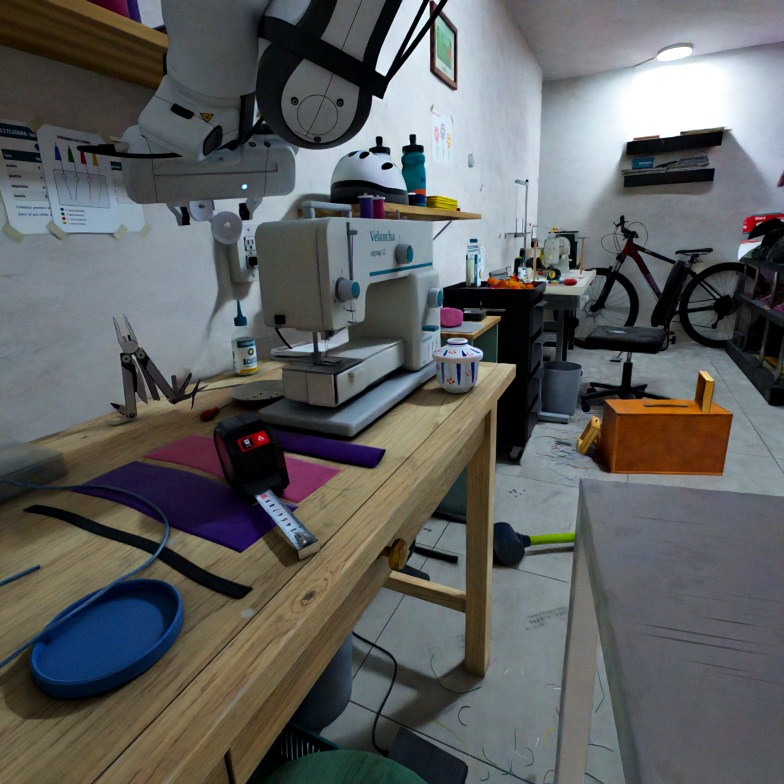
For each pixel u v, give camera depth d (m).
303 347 1.079
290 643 0.316
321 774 0.504
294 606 0.340
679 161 3.827
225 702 0.270
